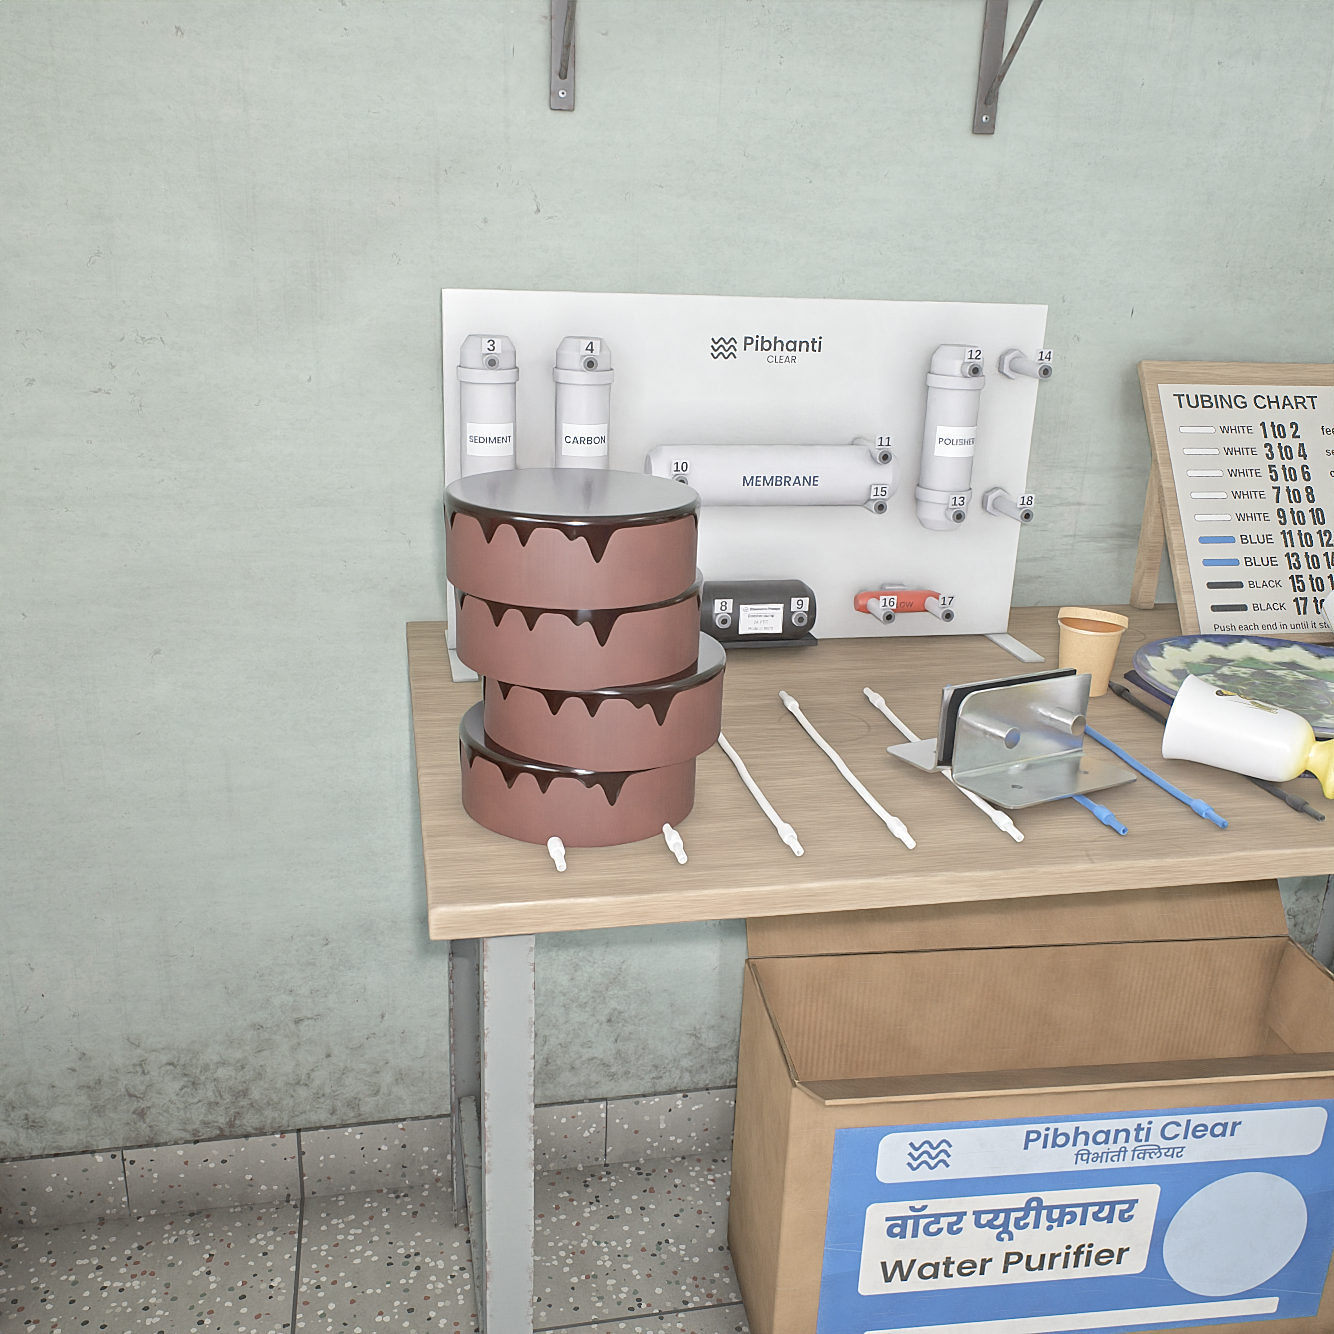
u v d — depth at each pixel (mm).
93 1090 1568
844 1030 1545
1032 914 1555
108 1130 1589
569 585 856
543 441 1286
